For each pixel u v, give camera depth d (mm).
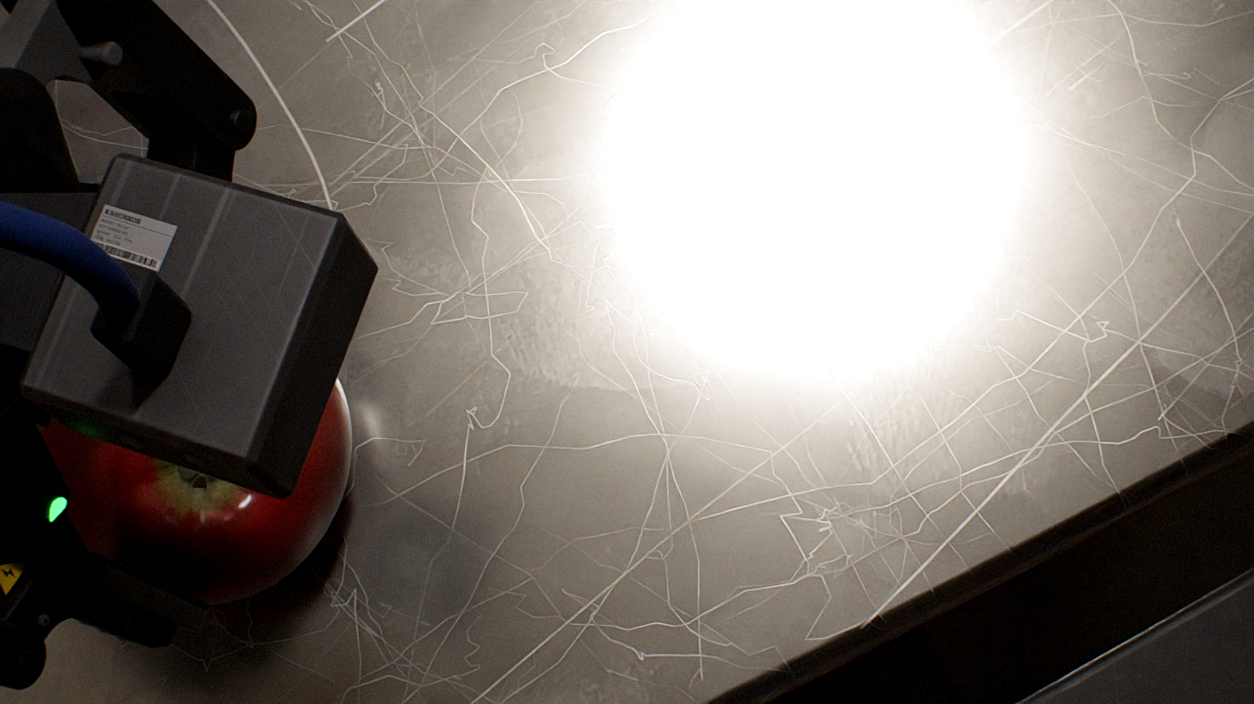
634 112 504
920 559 480
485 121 504
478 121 504
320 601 479
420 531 482
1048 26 508
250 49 508
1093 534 487
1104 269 495
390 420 488
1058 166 500
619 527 482
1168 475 484
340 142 503
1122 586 1175
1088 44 507
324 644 476
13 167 356
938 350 491
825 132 502
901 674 1165
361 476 485
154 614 413
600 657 475
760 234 497
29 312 309
